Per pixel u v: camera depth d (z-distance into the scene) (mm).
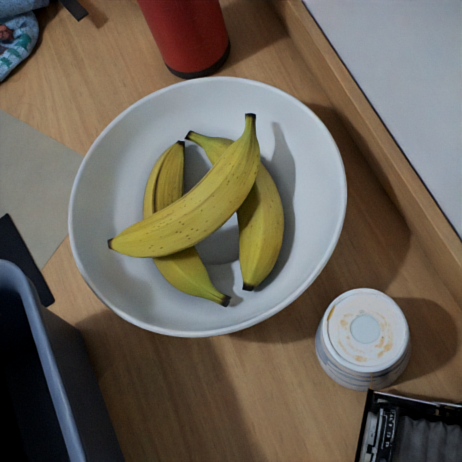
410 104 404
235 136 524
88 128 606
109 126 500
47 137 611
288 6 544
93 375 491
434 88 356
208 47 561
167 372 492
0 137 624
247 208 474
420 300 472
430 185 439
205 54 566
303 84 572
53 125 617
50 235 565
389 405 384
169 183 498
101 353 510
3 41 662
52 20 675
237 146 463
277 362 476
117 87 618
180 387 485
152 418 480
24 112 632
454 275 437
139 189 526
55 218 572
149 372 495
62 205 576
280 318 489
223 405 472
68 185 583
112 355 507
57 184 586
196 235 446
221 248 516
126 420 483
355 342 411
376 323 414
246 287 454
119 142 513
